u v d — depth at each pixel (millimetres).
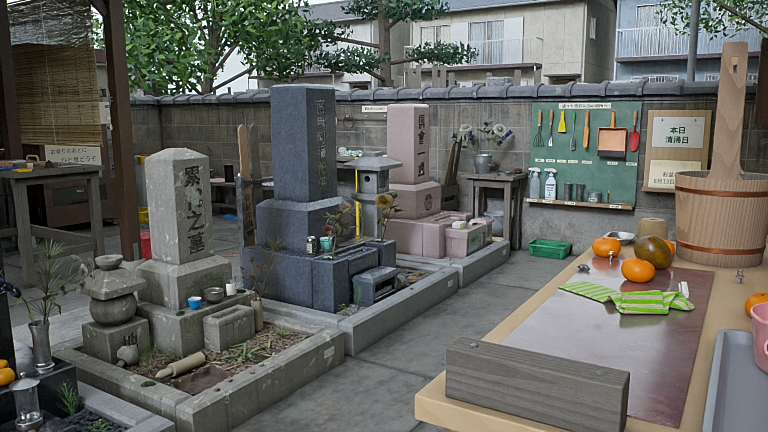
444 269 3780
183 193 2617
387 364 2735
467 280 3954
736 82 1286
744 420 693
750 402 736
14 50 4747
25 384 1748
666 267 1349
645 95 4303
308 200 3273
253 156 3481
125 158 4117
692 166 4187
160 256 2698
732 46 1274
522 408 711
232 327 2615
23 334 3120
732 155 1324
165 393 2123
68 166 4111
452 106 5172
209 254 2778
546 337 963
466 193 5228
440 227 4115
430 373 2637
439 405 758
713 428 648
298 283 3158
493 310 3467
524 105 4826
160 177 2611
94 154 5846
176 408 2044
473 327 3196
